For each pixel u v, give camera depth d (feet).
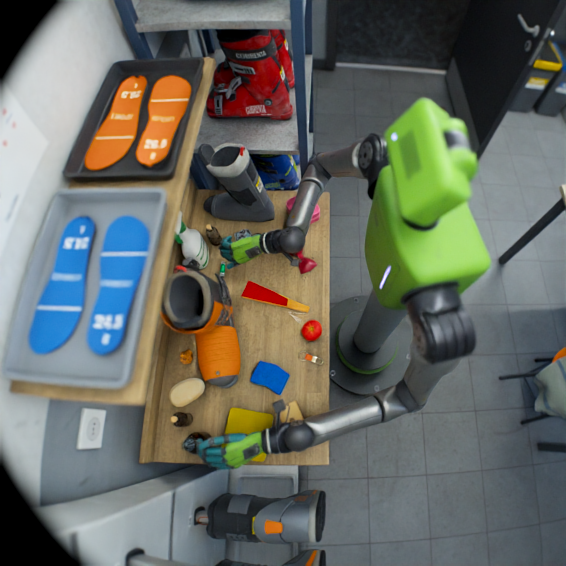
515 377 5.786
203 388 3.172
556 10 4.572
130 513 1.890
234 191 3.437
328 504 5.209
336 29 8.242
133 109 2.278
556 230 7.624
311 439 2.678
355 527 5.101
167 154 2.130
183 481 2.969
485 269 2.174
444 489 5.409
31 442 1.651
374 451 5.578
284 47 3.670
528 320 6.702
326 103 8.612
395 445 5.638
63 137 1.955
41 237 1.761
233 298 3.656
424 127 1.664
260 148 3.779
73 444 2.038
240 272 3.779
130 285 1.781
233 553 3.898
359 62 9.377
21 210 1.652
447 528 5.171
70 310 1.700
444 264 2.119
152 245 1.794
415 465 5.533
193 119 2.312
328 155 3.382
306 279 3.806
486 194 7.854
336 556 4.912
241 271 3.784
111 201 1.975
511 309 6.767
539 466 5.630
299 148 3.769
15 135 1.540
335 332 6.162
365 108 8.644
